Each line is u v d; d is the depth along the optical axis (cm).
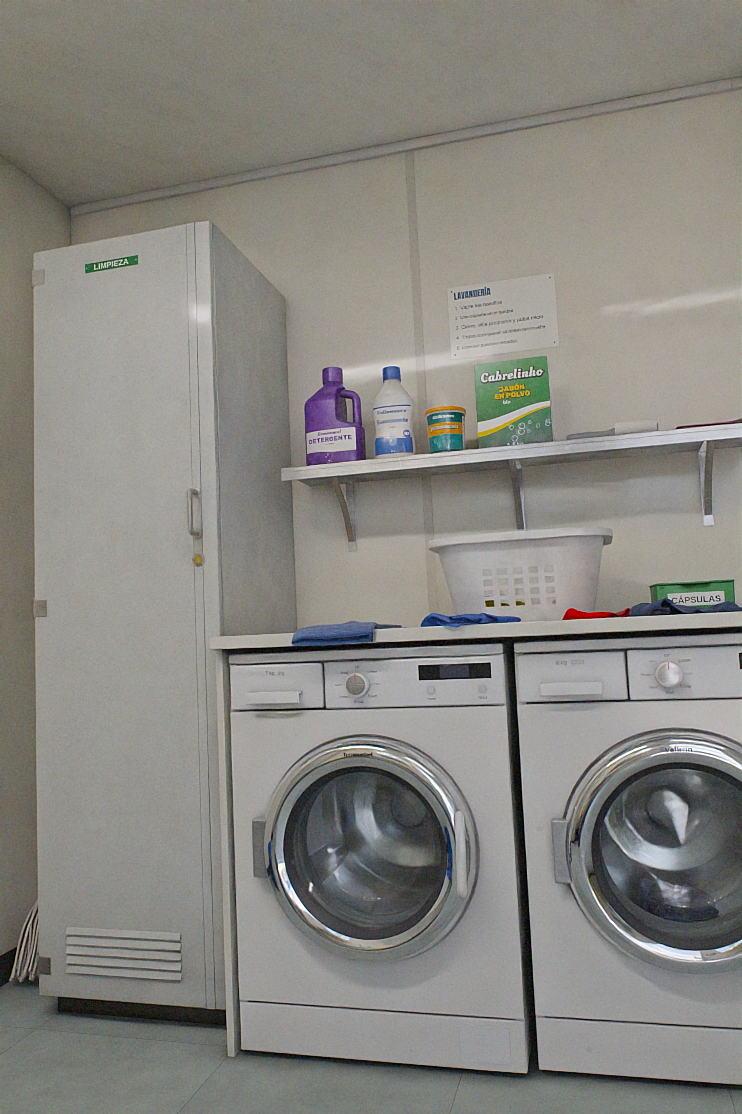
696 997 159.1
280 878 175.1
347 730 178.9
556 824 165.4
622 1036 162.1
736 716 161.4
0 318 241.6
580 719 168.8
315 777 175.4
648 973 161.6
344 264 252.5
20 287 251.3
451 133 245.6
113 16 194.5
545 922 167.3
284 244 258.2
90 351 211.6
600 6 198.3
